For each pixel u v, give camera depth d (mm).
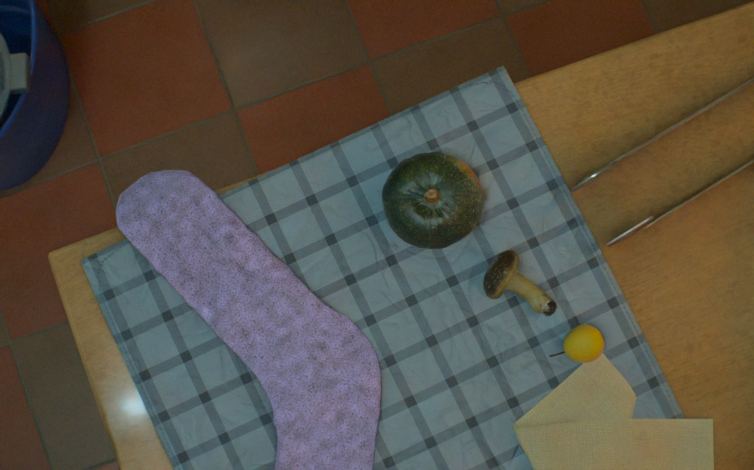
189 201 834
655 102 859
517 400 818
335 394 810
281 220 840
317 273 833
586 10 1712
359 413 808
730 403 820
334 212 841
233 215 834
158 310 828
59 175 1662
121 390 819
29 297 1631
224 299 821
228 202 841
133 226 831
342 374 813
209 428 813
